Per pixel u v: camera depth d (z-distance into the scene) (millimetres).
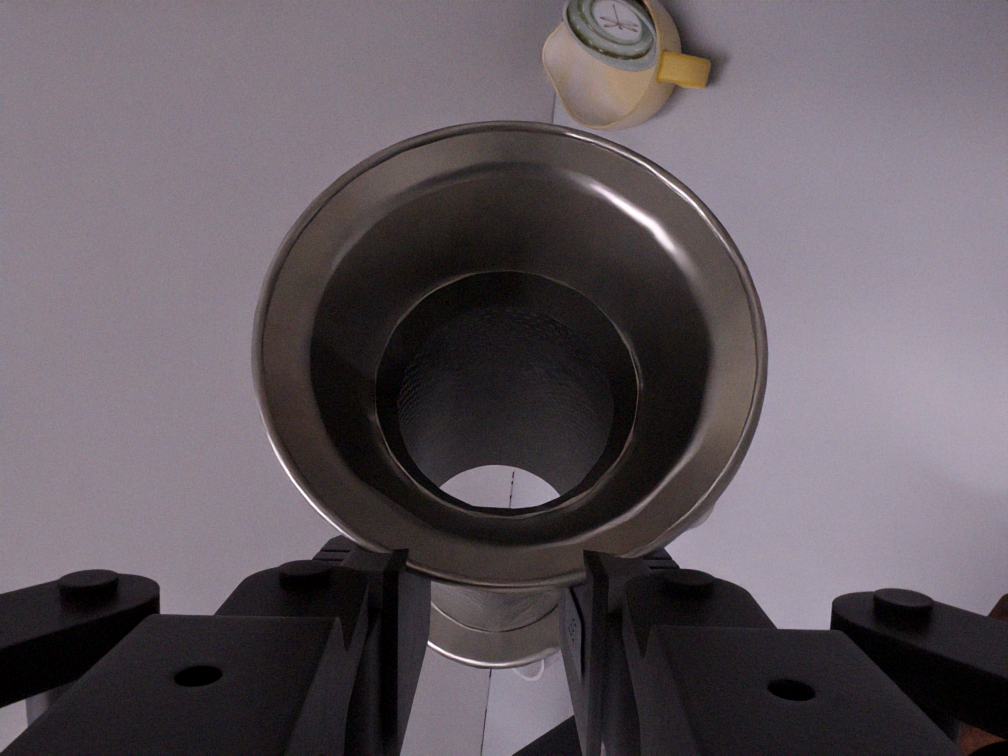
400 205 104
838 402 541
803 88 522
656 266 104
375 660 69
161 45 464
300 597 61
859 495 538
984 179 439
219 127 509
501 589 78
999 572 465
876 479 526
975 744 336
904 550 516
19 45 409
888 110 478
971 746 337
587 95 652
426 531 85
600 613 73
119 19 442
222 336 561
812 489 568
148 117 474
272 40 513
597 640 73
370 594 73
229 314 560
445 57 617
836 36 496
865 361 520
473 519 100
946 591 495
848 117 500
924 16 449
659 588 66
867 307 513
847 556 552
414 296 117
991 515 465
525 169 105
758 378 88
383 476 98
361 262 104
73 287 476
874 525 532
